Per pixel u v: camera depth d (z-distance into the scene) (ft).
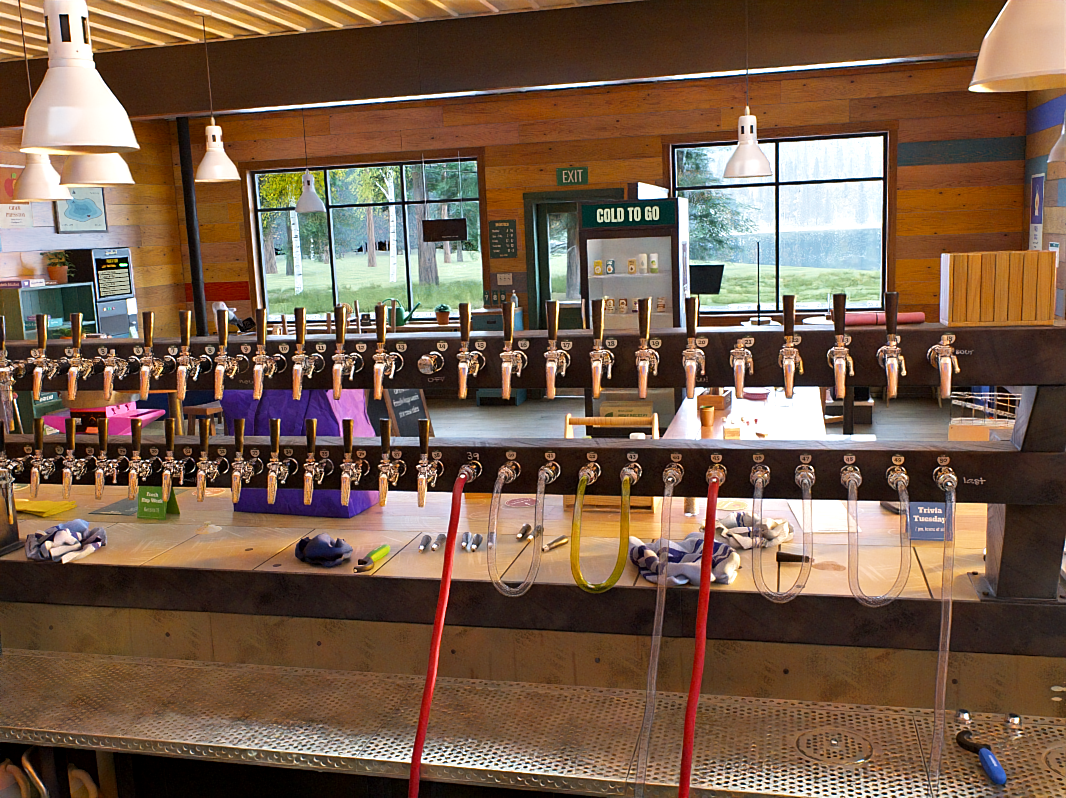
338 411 9.442
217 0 19.330
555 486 7.056
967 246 32.622
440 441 7.372
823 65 20.814
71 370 7.004
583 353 6.450
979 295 5.884
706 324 34.977
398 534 8.878
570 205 35.904
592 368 6.141
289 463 7.398
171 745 7.029
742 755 6.458
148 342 6.905
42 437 7.744
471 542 8.560
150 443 7.778
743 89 33.425
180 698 7.615
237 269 38.784
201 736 7.019
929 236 32.838
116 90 24.435
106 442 7.607
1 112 25.268
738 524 8.459
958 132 32.133
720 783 6.155
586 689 7.472
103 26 21.808
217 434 27.574
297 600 7.991
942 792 5.951
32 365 7.354
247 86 23.635
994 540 6.828
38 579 8.543
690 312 6.023
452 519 6.773
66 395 22.458
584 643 7.468
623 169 34.760
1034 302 5.828
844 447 6.624
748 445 6.805
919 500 6.498
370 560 7.986
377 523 9.246
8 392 7.160
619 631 7.403
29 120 8.210
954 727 6.692
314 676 7.896
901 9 20.146
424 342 6.689
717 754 6.483
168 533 9.217
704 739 6.678
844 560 7.713
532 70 22.039
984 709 6.867
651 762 6.685
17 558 8.663
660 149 34.364
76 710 7.492
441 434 31.210
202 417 31.840
